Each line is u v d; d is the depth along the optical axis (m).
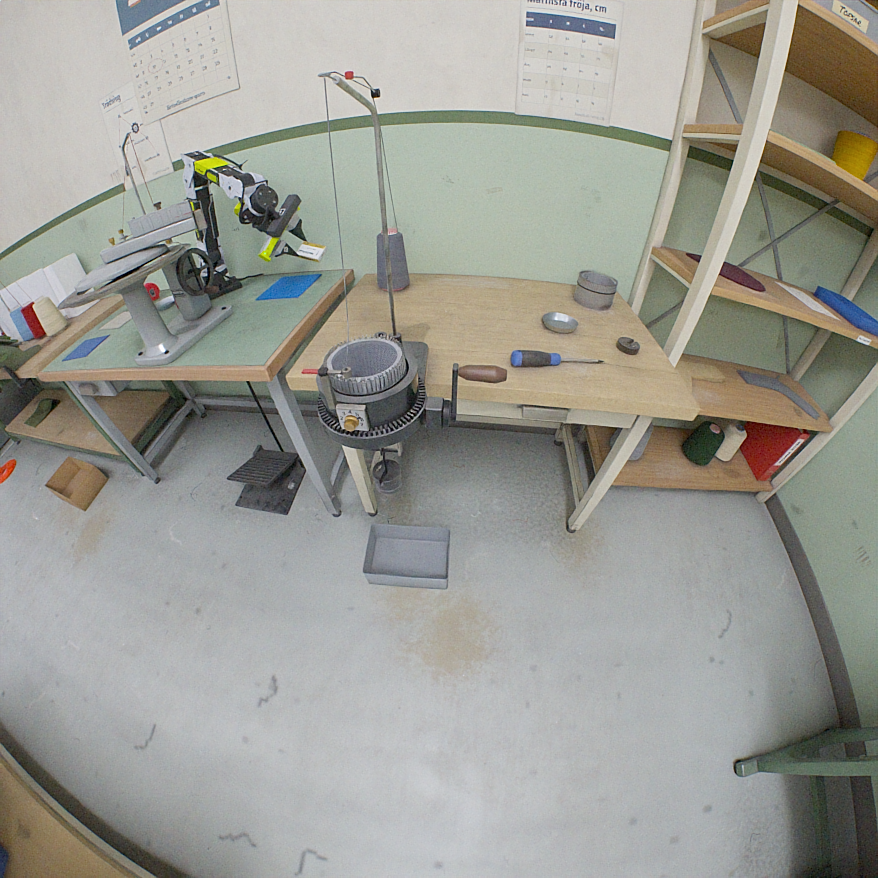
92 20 0.316
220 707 0.720
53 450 1.453
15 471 1.319
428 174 0.786
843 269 0.645
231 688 0.766
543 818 0.535
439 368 0.633
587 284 0.801
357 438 0.442
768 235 0.682
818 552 0.817
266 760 0.634
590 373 0.623
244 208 0.635
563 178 0.741
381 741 0.699
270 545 1.119
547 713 0.737
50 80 0.409
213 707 0.717
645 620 0.895
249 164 0.768
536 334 0.727
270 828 0.500
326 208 0.879
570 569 1.045
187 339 0.696
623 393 0.580
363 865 0.456
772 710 0.597
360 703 0.772
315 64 0.560
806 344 0.896
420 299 0.863
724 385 0.932
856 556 0.643
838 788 0.333
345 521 1.196
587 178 0.727
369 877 0.433
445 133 0.696
